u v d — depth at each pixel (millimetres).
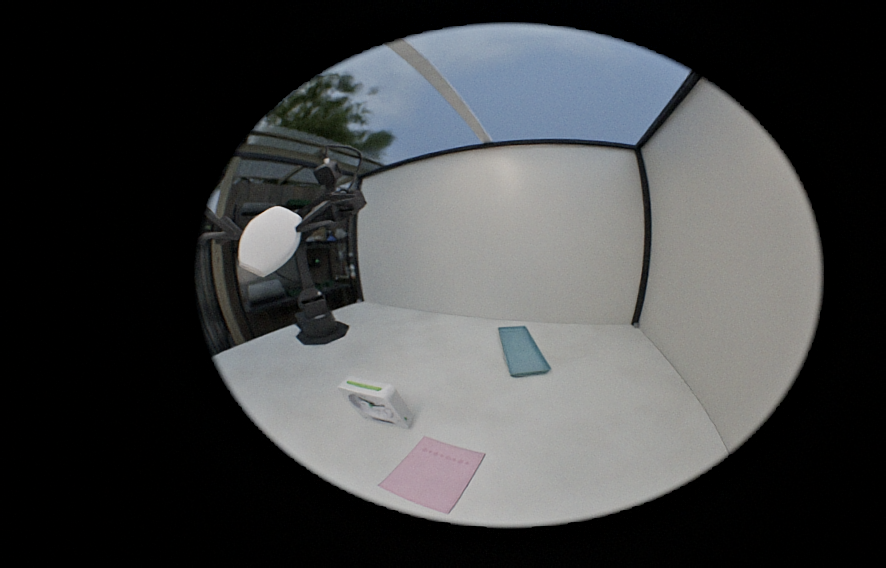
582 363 421
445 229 702
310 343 377
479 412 263
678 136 250
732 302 201
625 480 74
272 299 846
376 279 824
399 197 714
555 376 376
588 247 618
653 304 522
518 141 562
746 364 124
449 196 672
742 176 129
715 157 173
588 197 582
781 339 70
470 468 129
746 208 149
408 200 708
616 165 531
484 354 476
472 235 687
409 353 450
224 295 246
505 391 328
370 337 508
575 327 647
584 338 559
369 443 137
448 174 654
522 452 168
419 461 127
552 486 92
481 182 639
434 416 240
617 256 604
